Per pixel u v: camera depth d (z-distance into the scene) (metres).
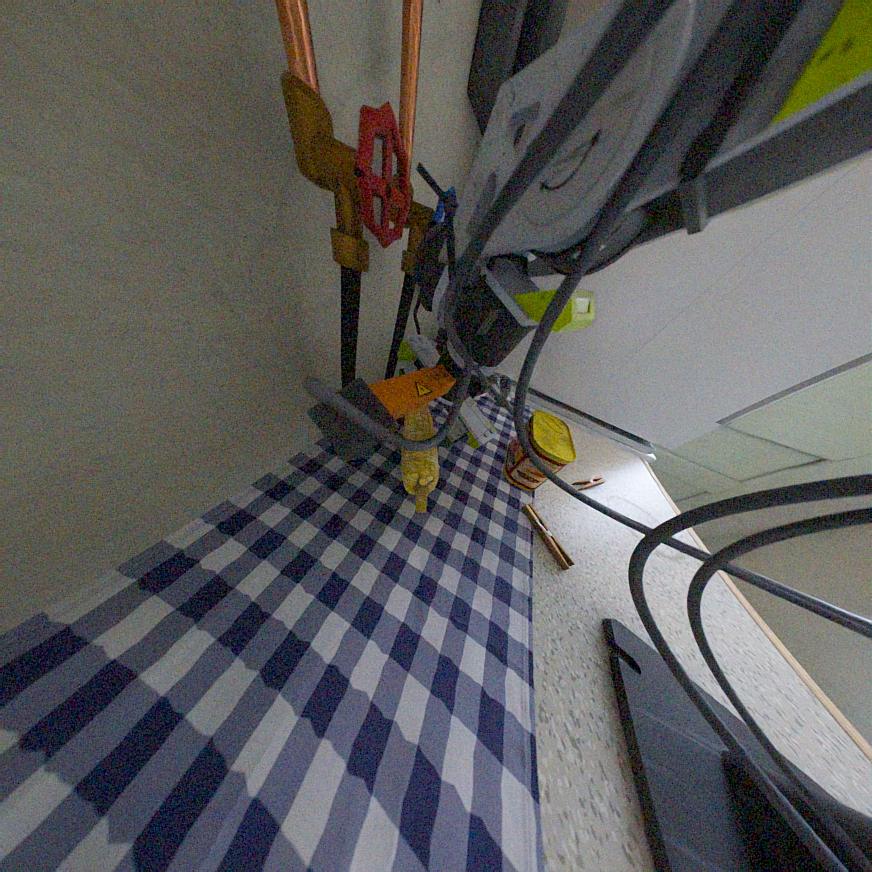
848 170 0.328
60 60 0.115
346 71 0.191
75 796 0.107
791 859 0.140
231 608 0.143
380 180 0.148
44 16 0.112
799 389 0.430
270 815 0.110
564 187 0.088
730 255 0.376
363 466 0.244
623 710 0.162
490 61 0.297
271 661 0.133
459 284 0.139
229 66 0.145
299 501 0.198
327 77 0.182
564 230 0.092
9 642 0.127
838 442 0.916
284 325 0.226
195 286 0.162
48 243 0.123
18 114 0.112
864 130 0.078
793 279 0.372
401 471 0.230
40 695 0.119
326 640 0.142
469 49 0.294
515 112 0.096
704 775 0.154
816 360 0.407
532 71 0.090
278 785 0.113
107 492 0.182
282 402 0.270
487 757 0.132
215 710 0.121
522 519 0.253
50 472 0.157
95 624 0.132
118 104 0.124
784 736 0.191
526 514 0.257
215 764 0.113
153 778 0.110
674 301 0.419
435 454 0.244
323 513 0.195
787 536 0.109
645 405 0.526
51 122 0.116
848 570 0.989
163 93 0.131
